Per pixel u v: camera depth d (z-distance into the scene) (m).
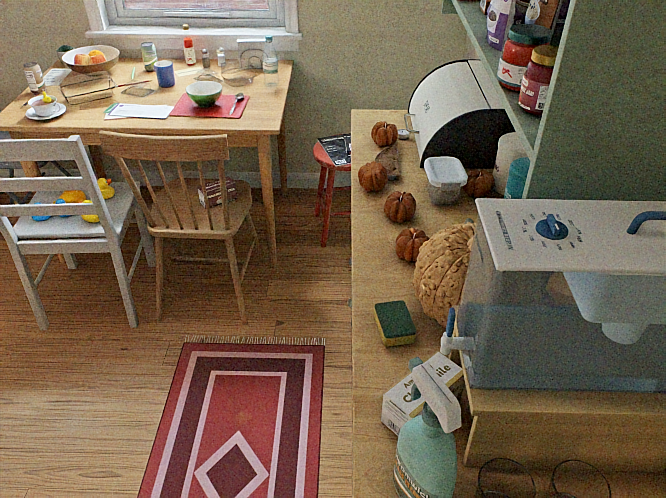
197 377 2.224
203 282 2.662
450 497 0.813
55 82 2.589
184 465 1.933
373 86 2.926
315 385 2.195
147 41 2.802
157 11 2.810
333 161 2.610
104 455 1.967
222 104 2.398
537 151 0.879
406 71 2.873
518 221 0.789
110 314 2.498
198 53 2.845
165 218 2.285
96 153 3.069
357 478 0.922
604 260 0.723
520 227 0.778
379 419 1.009
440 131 1.609
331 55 2.833
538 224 0.774
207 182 2.496
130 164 3.247
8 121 2.285
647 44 0.775
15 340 2.379
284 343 2.364
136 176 3.278
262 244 2.887
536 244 0.748
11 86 2.979
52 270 2.727
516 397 0.858
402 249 1.326
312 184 3.279
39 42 2.833
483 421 0.860
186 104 2.397
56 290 2.618
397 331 1.130
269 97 2.469
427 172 1.516
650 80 0.805
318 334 2.408
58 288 2.628
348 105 2.993
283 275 2.702
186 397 2.150
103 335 2.401
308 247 2.868
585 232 0.769
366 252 1.375
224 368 2.259
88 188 1.994
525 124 0.985
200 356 2.306
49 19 2.763
